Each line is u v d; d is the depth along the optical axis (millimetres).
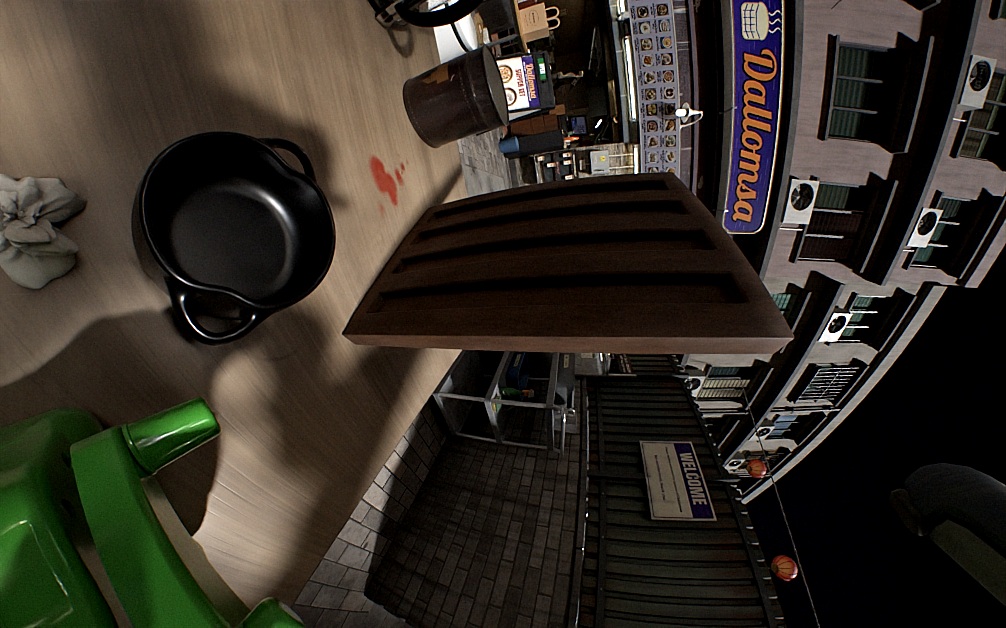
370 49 167
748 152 2083
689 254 131
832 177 1767
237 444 104
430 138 283
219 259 93
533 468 1381
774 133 1792
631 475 1222
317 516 148
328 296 178
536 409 1827
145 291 62
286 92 109
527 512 1133
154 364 66
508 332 138
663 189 197
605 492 1206
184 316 61
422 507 1234
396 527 1104
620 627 614
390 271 229
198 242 81
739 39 1349
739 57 1476
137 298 59
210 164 74
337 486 173
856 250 2031
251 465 109
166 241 66
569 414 1236
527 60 1438
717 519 867
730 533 791
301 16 94
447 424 1603
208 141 56
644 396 1808
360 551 842
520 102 1654
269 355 130
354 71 159
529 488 1265
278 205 122
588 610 718
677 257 132
